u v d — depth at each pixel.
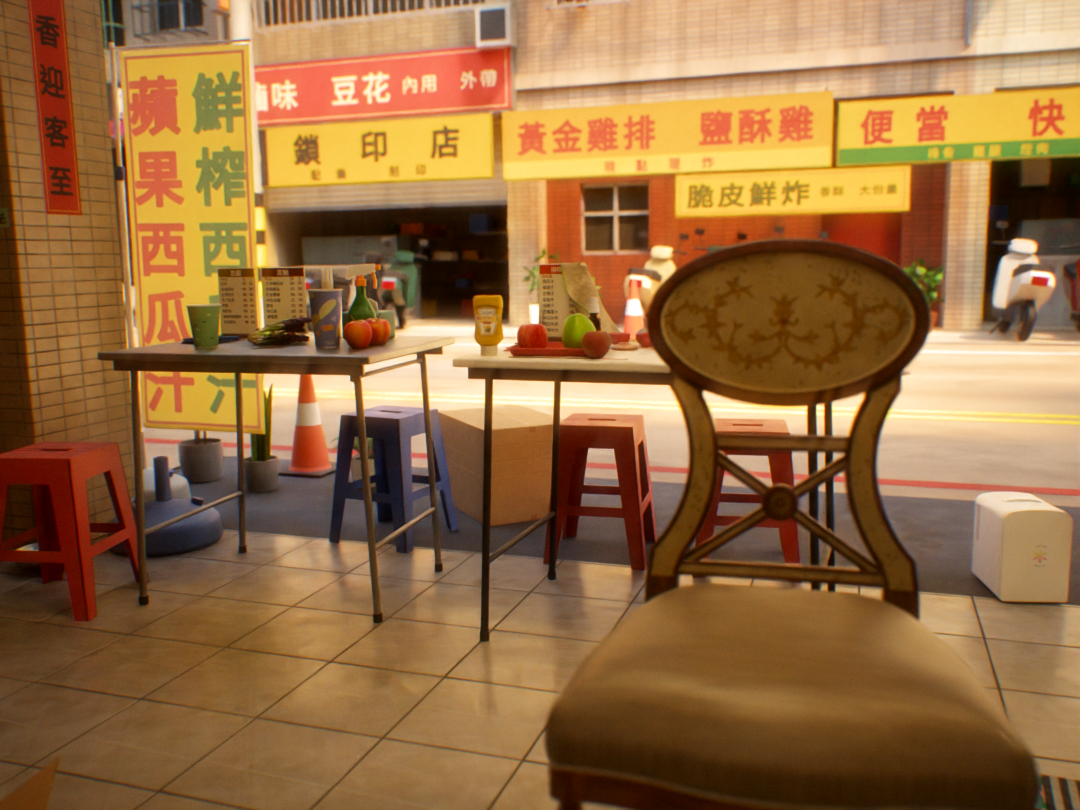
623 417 3.124
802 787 0.950
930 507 3.652
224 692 2.166
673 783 1.000
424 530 3.443
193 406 3.740
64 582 2.936
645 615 1.209
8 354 3.109
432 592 2.798
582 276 2.677
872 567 1.321
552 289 2.728
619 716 1.023
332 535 3.310
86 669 2.300
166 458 3.297
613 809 1.684
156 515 3.232
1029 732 1.931
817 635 1.103
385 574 2.965
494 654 2.352
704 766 0.977
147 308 3.726
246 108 3.497
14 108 3.009
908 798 0.946
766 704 0.988
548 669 2.262
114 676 2.259
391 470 3.187
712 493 1.375
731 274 1.383
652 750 1.002
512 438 3.471
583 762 1.032
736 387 1.373
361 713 2.055
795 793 0.953
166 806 1.713
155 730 1.994
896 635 1.115
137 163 3.645
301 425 4.371
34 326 3.109
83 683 2.223
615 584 2.844
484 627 2.429
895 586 1.307
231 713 2.068
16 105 3.015
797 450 1.356
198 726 2.008
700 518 1.376
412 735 1.957
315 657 2.350
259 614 2.644
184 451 4.215
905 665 1.033
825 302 1.353
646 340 2.490
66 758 1.886
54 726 2.018
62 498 2.599
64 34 3.182
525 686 2.173
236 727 2.002
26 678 2.256
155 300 3.713
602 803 1.037
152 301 3.716
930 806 0.949
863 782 0.943
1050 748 1.868
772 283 1.372
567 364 2.203
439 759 1.861
